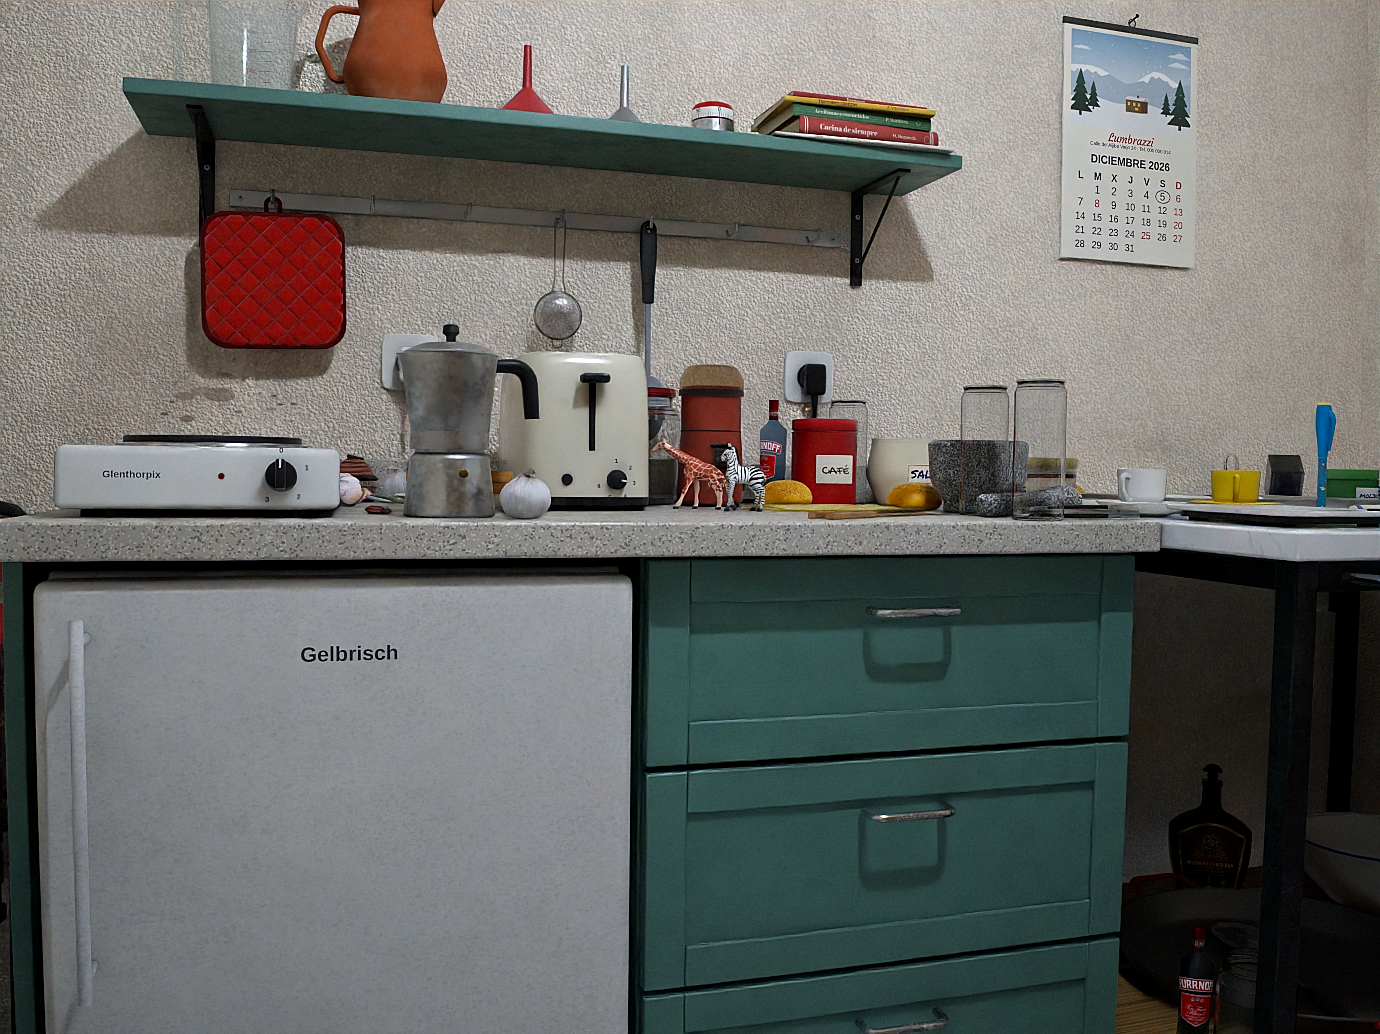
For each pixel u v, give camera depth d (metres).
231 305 1.582
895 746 1.294
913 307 1.931
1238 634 2.153
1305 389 2.173
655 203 1.797
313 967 1.100
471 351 1.171
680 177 1.807
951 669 1.316
